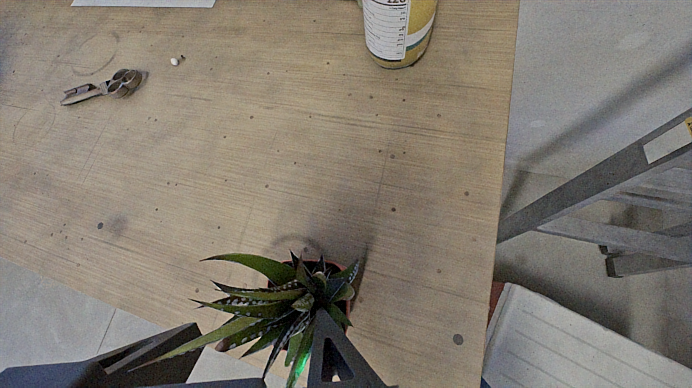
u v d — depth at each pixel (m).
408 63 0.229
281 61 0.272
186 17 0.322
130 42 0.328
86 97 0.300
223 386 0.058
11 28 0.395
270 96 0.261
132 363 0.080
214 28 0.306
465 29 0.243
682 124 0.368
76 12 0.373
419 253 0.193
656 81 0.517
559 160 0.906
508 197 1.035
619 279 0.891
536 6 0.442
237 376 1.020
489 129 0.211
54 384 0.063
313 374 0.083
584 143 0.776
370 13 0.192
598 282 0.900
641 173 0.418
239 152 0.248
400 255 0.195
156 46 0.316
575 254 0.937
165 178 0.255
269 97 0.261
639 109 0.597
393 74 0.242
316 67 0.261
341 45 0.264
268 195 0.229
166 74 0.298
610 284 0.891
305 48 0.271
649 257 0.755
